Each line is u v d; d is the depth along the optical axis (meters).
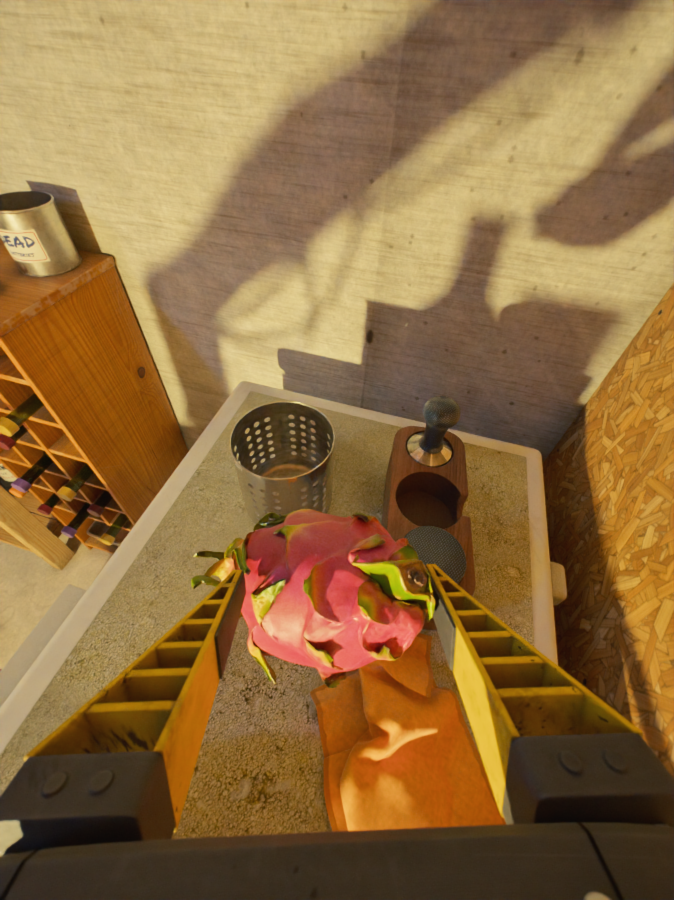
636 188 0.462
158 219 0.669
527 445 0.795
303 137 0.521
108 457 0.870
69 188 0.676
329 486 0.478
